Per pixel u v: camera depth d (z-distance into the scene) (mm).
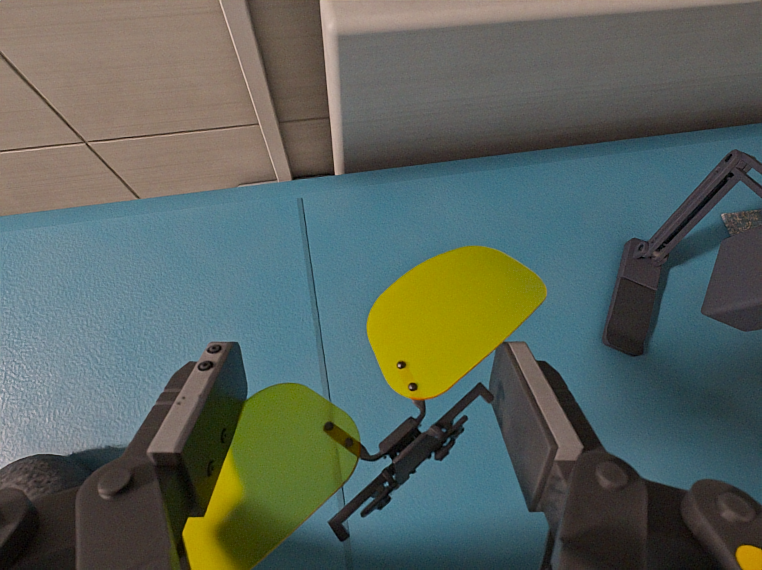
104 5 317
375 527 212
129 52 357
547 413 87
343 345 243
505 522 217
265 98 411
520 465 96
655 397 245
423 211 278
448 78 239
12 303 239
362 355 242
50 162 461
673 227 243
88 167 479
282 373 235
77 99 391
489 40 219
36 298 241
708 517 67
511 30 216
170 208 267
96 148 454
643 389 246
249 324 244
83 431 218
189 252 257
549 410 88
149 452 77
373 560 207
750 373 254
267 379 234
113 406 224
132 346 235
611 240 279
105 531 63
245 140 486
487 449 229
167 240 258
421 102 253
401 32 204
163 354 235
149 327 239
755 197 300
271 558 205
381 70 224
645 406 242
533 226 279
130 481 69
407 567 207
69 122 415
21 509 66
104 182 509
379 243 267
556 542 66
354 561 206
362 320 249
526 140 313
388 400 234
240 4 320
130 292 246
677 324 262
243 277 253
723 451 237
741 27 244
